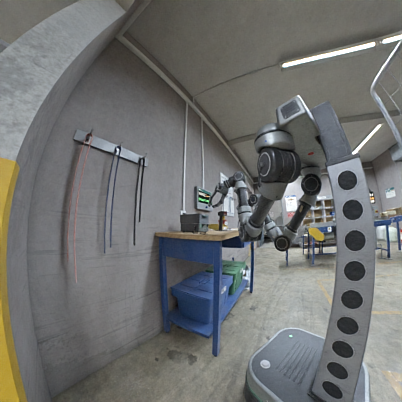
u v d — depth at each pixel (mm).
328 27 534
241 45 951
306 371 260
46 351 248
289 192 4603
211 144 2138
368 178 2877
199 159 1738
